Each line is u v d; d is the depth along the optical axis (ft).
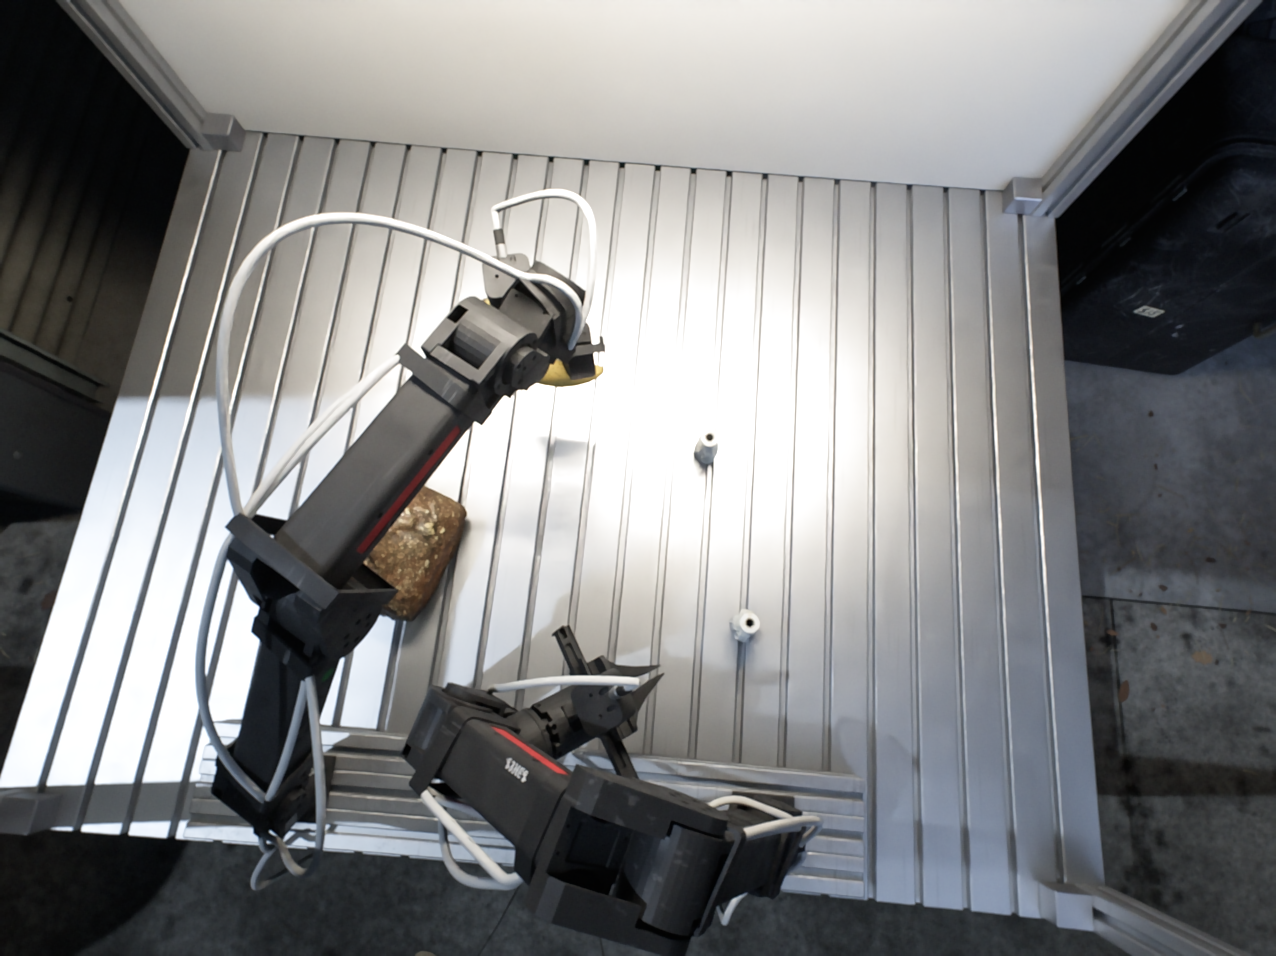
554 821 1.540
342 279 3.472
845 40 2.847
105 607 3.043
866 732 2.939
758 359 3.383
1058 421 3.297
